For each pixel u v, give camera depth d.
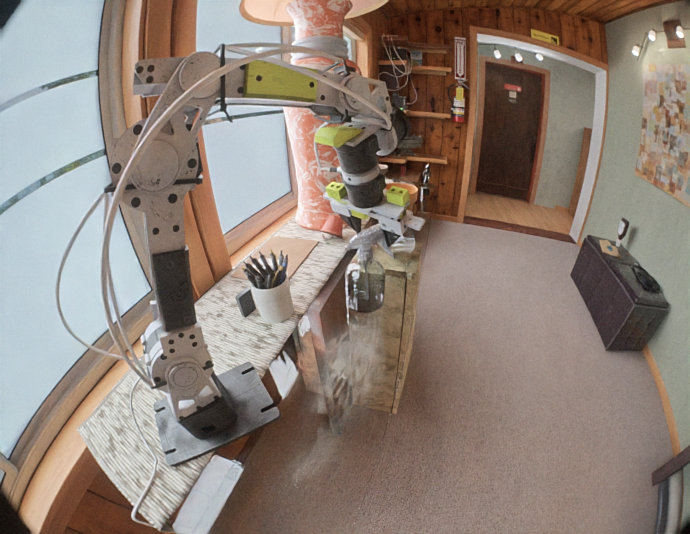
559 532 0.396
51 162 0.248
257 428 0.322
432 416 1.034
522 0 1.196
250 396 0.366
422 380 1.209
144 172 0.156
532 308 1.587
